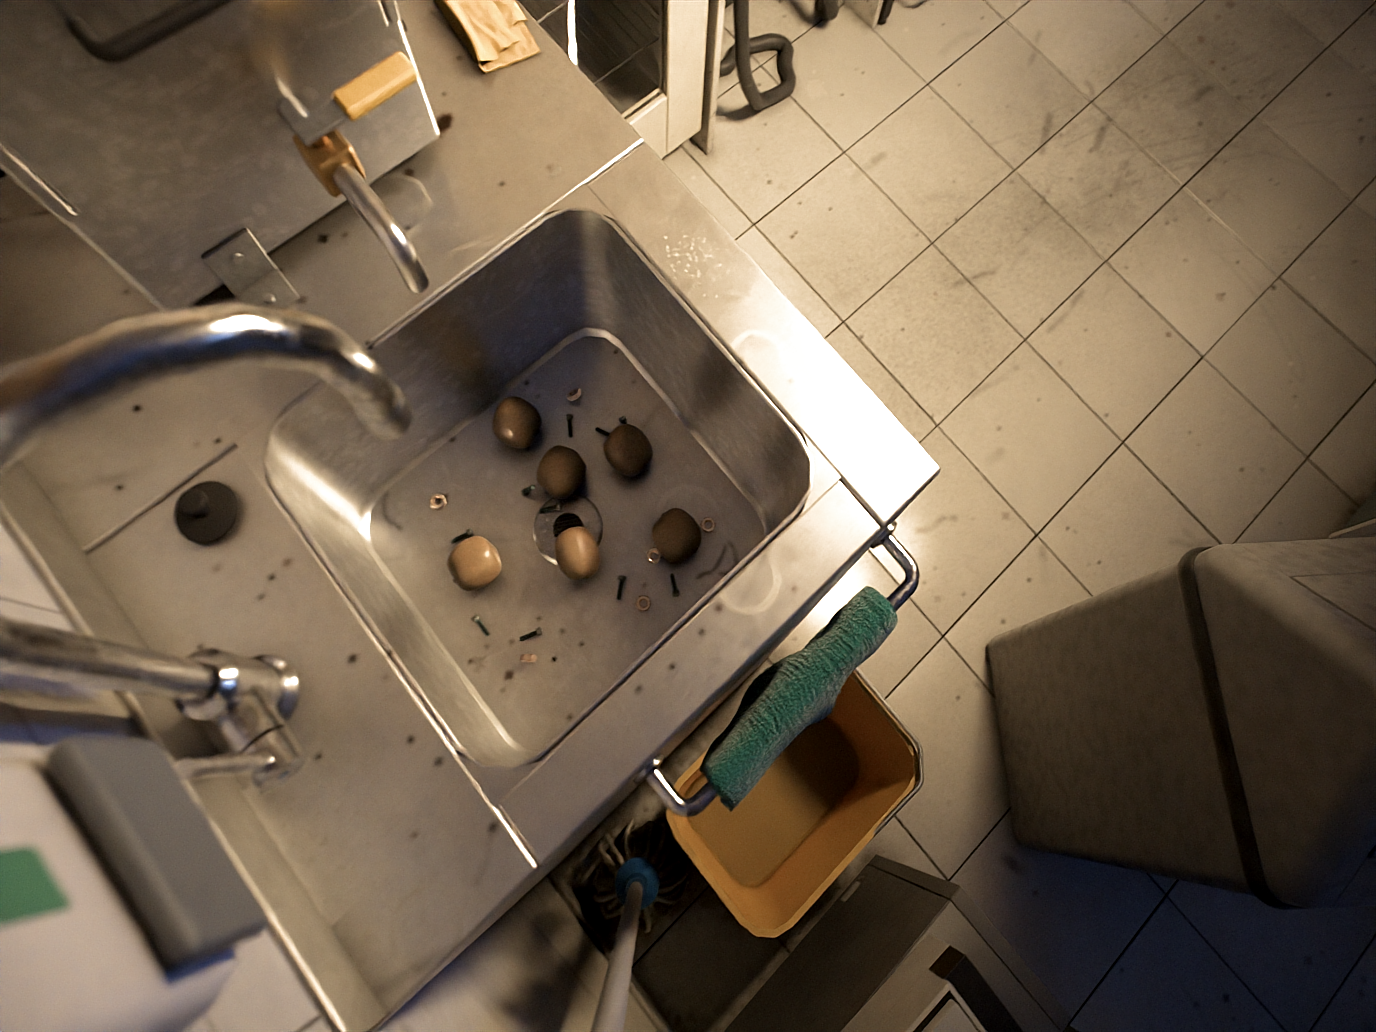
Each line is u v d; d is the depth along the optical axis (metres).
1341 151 1.915
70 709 0.448
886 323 1.708
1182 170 1.873
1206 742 0.920
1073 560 1.592
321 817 0.543
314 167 0.536
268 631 0.574
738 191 1.773
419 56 0.718
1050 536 1.603
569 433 0.822
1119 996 1.381
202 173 0.550
